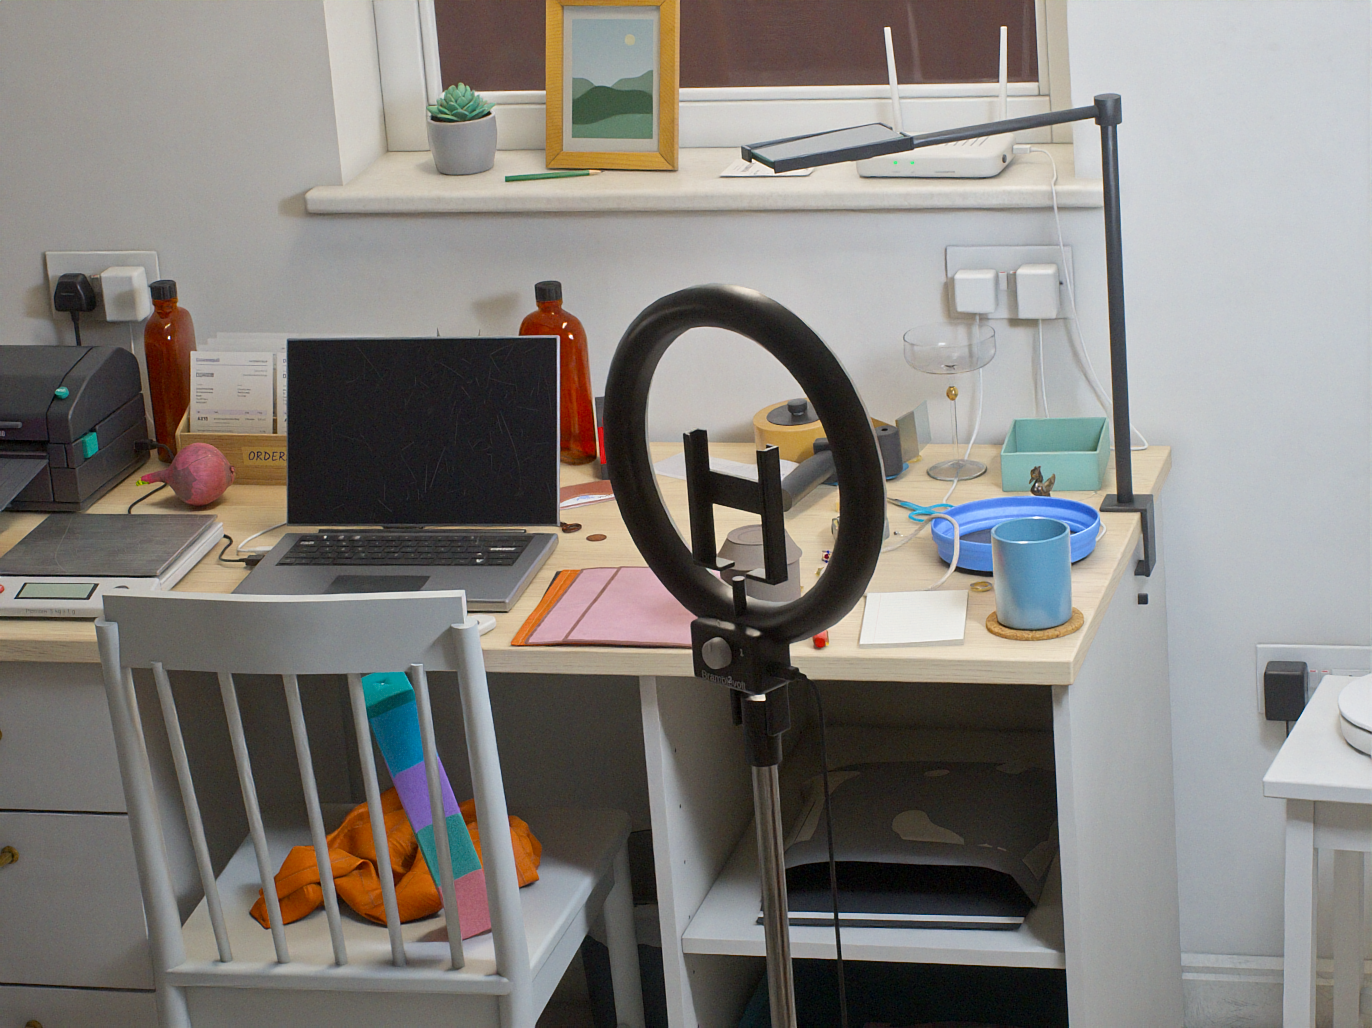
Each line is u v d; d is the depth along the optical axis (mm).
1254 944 4894
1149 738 4628
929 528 4484
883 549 4417
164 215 4940
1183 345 4672
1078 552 4326
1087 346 4701
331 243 4897
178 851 4555
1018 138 4812
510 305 4865
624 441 2982
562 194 4765
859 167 4706
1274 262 4613
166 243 4952
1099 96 4363
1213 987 4910
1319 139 4554
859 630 4199
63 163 4951
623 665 4201
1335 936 4531
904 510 4548
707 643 2930
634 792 5037
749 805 4615
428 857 4168
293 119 4856
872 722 4864
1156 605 4668
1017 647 4119
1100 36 4578
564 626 4258
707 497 2946
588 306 4840
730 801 4533
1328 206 4576
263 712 4802
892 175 4694
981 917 4315
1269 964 4888
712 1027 4468
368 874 4346
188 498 4728
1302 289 4615
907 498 4587
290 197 4891
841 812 4499
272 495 4771
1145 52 4571
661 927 4324
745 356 4811
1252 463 4697
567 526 4570
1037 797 4531
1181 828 4869
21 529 4722
